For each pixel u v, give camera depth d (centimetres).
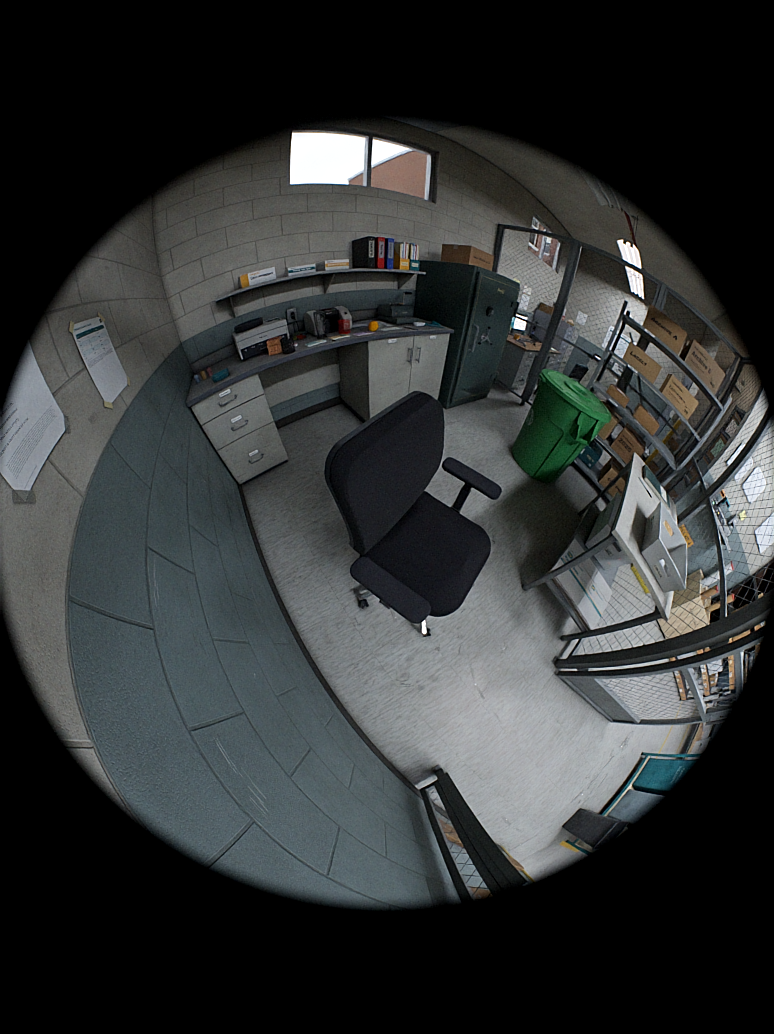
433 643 111.8
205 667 31.5
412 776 66.5
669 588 38.7
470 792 55.4
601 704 66.1
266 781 18.2
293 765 28.7
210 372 100.2
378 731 83.9
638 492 70.7
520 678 96.9
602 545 66.9
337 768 40.3
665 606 38.7
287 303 115.2
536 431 151.7
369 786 40.9
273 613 96.0
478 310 132.6
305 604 121.3
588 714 71.5
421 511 93.2
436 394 211.1
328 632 113.6
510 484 173.8
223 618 52.0
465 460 185.5
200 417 99.4
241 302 93.6
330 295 127.0
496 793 51.3
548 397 125.8
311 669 93.0
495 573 133.8
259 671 51.7
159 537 38.5
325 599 123.6
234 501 127.2
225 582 66.2
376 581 62.6
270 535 143.6
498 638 111.8
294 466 176.9
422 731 83.8
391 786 49.6
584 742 58.3
